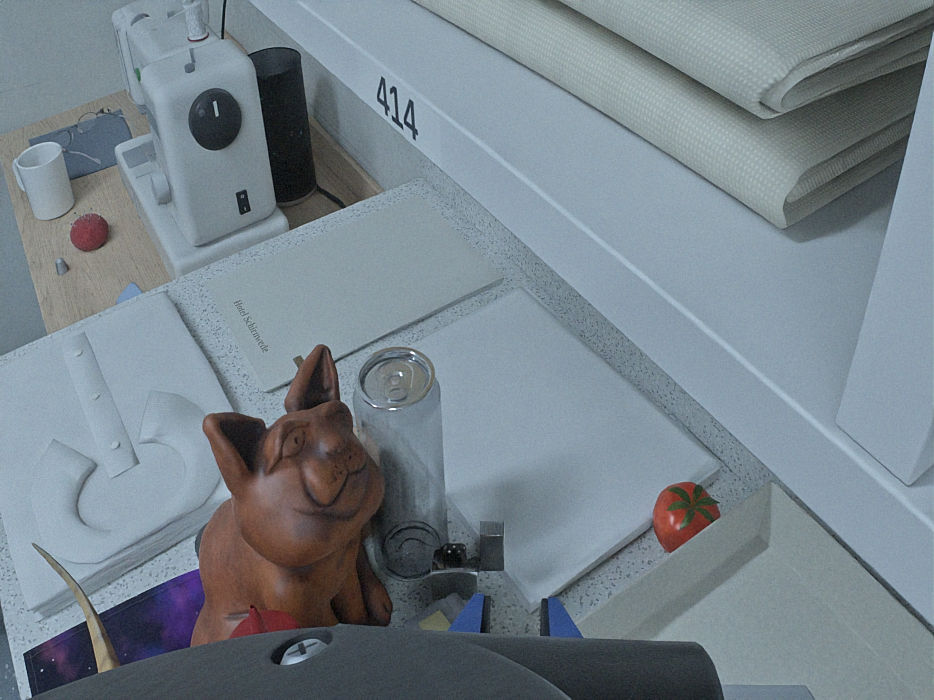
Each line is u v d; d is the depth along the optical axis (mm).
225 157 1133
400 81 235
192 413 817
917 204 110
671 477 754
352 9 276
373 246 1036
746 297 162
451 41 253
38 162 1419
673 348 166
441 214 1090
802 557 674
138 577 715
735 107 184
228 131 1089
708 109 184
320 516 513
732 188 179
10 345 1905
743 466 754
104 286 1264
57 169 1377
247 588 563
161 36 1171
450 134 219
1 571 721
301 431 520
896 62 182
